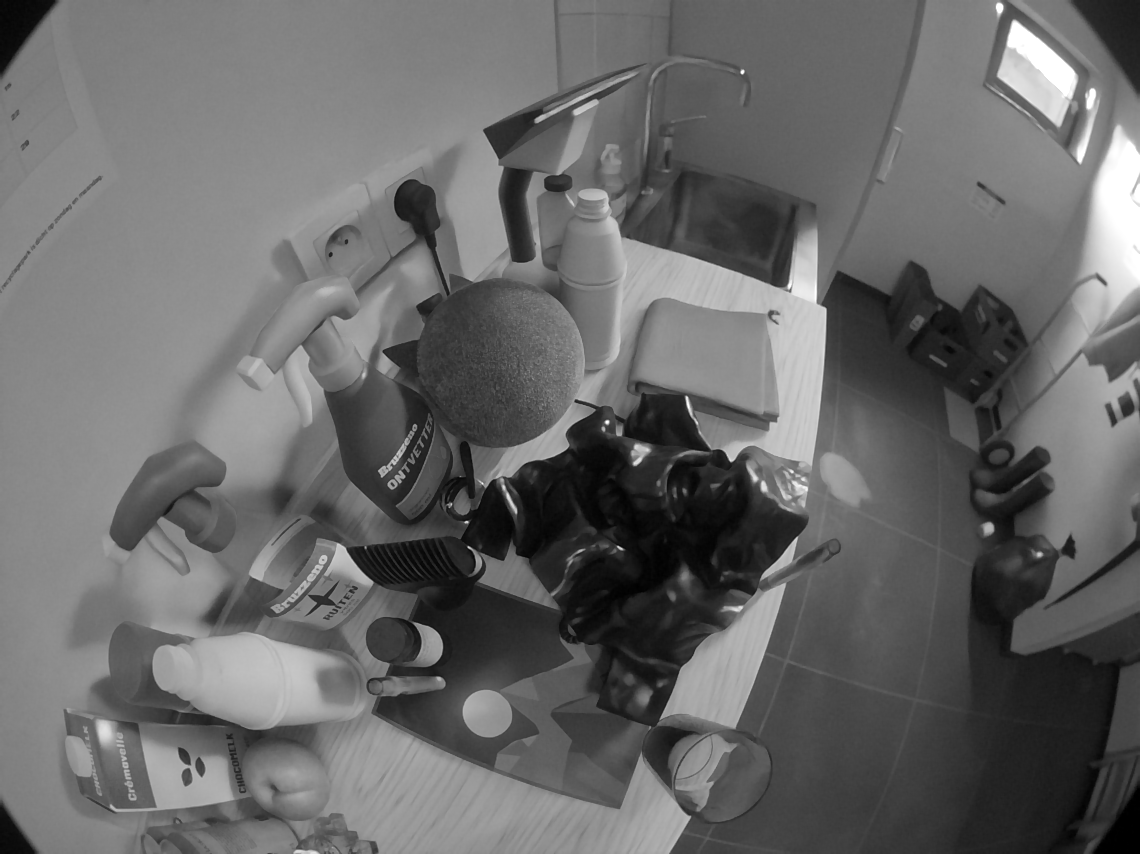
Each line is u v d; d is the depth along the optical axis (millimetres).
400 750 262
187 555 231
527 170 352
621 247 344
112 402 147
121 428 158
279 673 185
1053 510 821
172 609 219
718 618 252
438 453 355
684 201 961
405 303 392
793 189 838
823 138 682
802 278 634
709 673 293
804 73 572
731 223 951
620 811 235
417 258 378
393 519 357
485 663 303
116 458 158
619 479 313
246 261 213
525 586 339
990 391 1325
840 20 408
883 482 1312
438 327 310
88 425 132
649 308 494
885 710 877
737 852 709
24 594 76
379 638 224
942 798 613
